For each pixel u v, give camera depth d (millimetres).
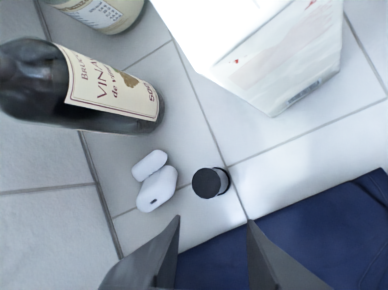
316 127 300
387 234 264
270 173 315
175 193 353
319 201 278
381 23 284
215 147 338
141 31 379
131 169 357
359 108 287
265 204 315
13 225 283
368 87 286
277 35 152
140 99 309
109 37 397
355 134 288
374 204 266
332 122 295
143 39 378
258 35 143
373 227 267
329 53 225
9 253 270
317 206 278
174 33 154
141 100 310
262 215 316
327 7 158
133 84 304
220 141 336
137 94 305
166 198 317
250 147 323
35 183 320
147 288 127
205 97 344
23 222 292
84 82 241
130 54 384
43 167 336
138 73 378
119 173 383
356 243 271
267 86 216
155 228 361
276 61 185
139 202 322
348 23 294
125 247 375
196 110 348
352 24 293
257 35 142
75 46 417
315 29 174
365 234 268
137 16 367
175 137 356
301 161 304
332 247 276
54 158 354
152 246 161
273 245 167
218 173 304
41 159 339
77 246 331
